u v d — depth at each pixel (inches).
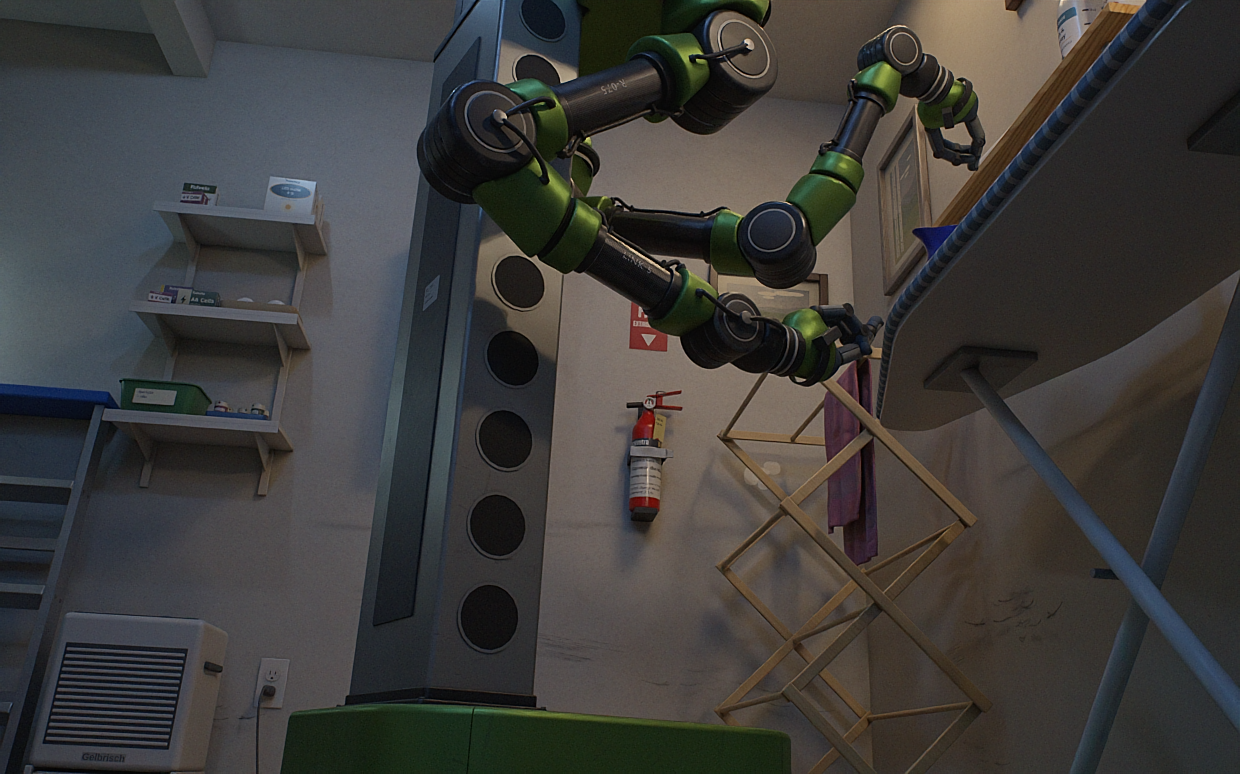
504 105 41.41
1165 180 44.55
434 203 52.30
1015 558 76.87
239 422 100.75
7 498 100.30
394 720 35.89
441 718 35.34
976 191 76.65
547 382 45.53
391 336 114.37
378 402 111.49
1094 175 44.45
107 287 113.01
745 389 116.48
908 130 106.65
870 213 118.22
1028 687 73.39
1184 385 58.46
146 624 90.44
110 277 113.47
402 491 46.24
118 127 120.21
